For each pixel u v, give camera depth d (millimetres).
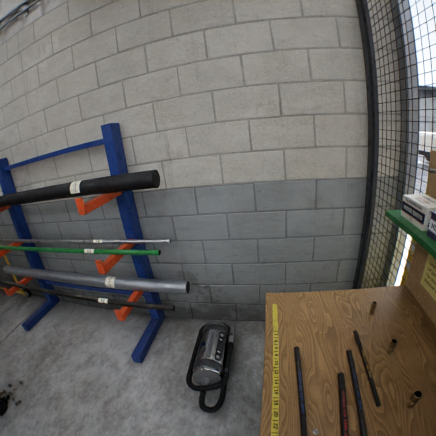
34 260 2205
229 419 1176
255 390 1345
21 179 1948
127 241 1647
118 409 1272
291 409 533
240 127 1416
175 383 1467
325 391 559
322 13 1041
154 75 1387
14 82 1582
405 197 701
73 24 1319
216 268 1835
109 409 1269
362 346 671
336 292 960
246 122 1397
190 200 1667
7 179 1906
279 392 592
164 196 1696
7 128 1771
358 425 435
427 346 577
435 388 439
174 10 1197
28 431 1028
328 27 1069
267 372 667
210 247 1776
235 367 1547
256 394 1316
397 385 500
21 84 1577
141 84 1424
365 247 1441
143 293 1939
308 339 760
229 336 1636
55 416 1174
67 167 1781
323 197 1465
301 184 1466
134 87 1440
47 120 1658
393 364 569
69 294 1726
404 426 384
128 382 1485
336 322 803
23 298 2562
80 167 1754
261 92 1309
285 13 1091
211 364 1339
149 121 1512
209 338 1465
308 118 1308
